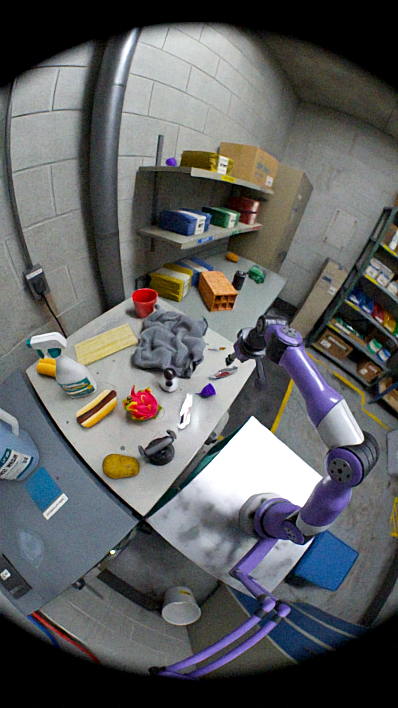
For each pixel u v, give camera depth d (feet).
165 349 2.047
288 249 6.674
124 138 1.247
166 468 1.483
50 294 1.966
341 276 5.312
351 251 5.170
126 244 2.578
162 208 2.639
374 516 3.029
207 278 3.311
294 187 3.179
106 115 0.711
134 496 1.271
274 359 0.904
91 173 1.244
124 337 2.293
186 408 1.832
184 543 1.093
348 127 1.868
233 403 5.464
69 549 0.777
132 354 2.191
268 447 1.778
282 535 0.824
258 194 3.824
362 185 3.269
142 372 2.064
